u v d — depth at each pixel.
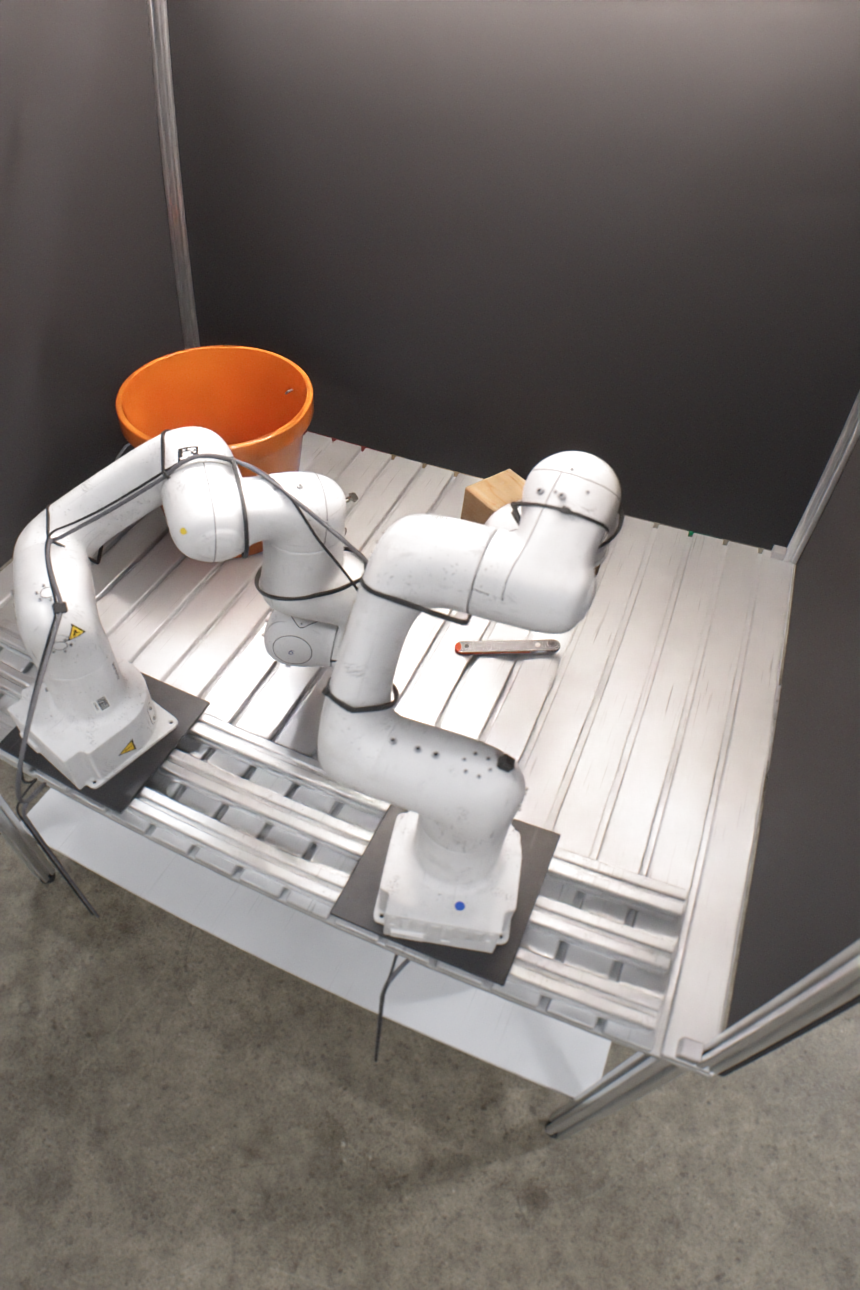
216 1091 1.092
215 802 0.858
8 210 1.038
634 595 1.160
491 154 1.089
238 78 1.188
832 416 1.064
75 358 1.232
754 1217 0.925
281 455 1.118
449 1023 1.042
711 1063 0.588
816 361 1.037
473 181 1.120
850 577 0.855
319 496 0.777
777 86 0.893
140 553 1.217
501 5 0.981
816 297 0.996
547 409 1.258
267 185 1.263
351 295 1.303
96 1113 1.054
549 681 1.016
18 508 1.185
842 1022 1.155
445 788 0.602
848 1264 0.866
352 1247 0.911
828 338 1.014
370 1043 1.163
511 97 1.037
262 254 1.336
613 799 0.870
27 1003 1.196
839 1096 1.056
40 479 1.218
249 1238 0.918
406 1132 1.044
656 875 0.774
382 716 0.651
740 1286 0.855
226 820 0.838
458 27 1.018
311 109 1.166
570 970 0.669
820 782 0.684
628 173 1.024
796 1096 1.062
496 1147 1.023
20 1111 1.048
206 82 1.214
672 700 0.980
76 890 0.940
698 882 0.772
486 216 1.139
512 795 0.600
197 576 1.180
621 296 1.113
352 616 0.655
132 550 1.222
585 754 0.915
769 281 1.013
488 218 1.139
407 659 1.052
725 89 0.920
